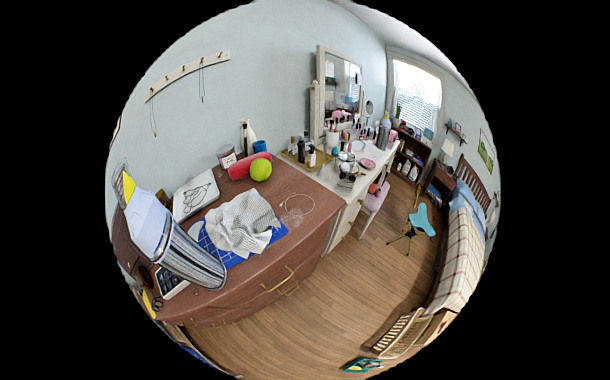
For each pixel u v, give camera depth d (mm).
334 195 370
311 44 369
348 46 470
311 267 683
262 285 306
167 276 141
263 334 504
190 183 408
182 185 411
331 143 740
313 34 302
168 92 139
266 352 334
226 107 397
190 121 312
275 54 340
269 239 264
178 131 290
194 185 407
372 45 527
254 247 241
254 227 291
